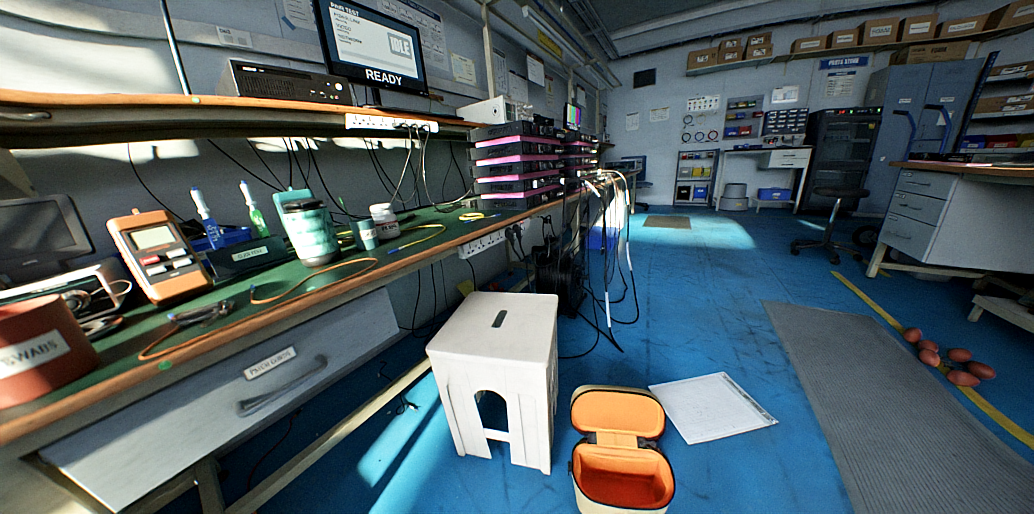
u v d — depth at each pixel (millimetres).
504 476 699
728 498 583
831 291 1390
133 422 232
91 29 444
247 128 685
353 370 1161
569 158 1253
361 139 1072
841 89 2779
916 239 1102
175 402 264
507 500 641
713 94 3545
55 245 323
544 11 2157
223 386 304
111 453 216
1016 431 554
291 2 783
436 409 932
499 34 1589
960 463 517
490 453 765
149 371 223
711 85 3519
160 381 250
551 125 1953
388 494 669
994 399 641
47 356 181
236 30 671
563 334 1294
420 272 1436
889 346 935
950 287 1245
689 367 1006
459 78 1490
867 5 2262
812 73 2885
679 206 4214
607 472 666
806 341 1044
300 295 361
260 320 306
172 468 260
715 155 3652
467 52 1514
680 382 938
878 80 2435
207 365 287
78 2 422
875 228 1862
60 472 212
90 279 312
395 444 810
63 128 382
